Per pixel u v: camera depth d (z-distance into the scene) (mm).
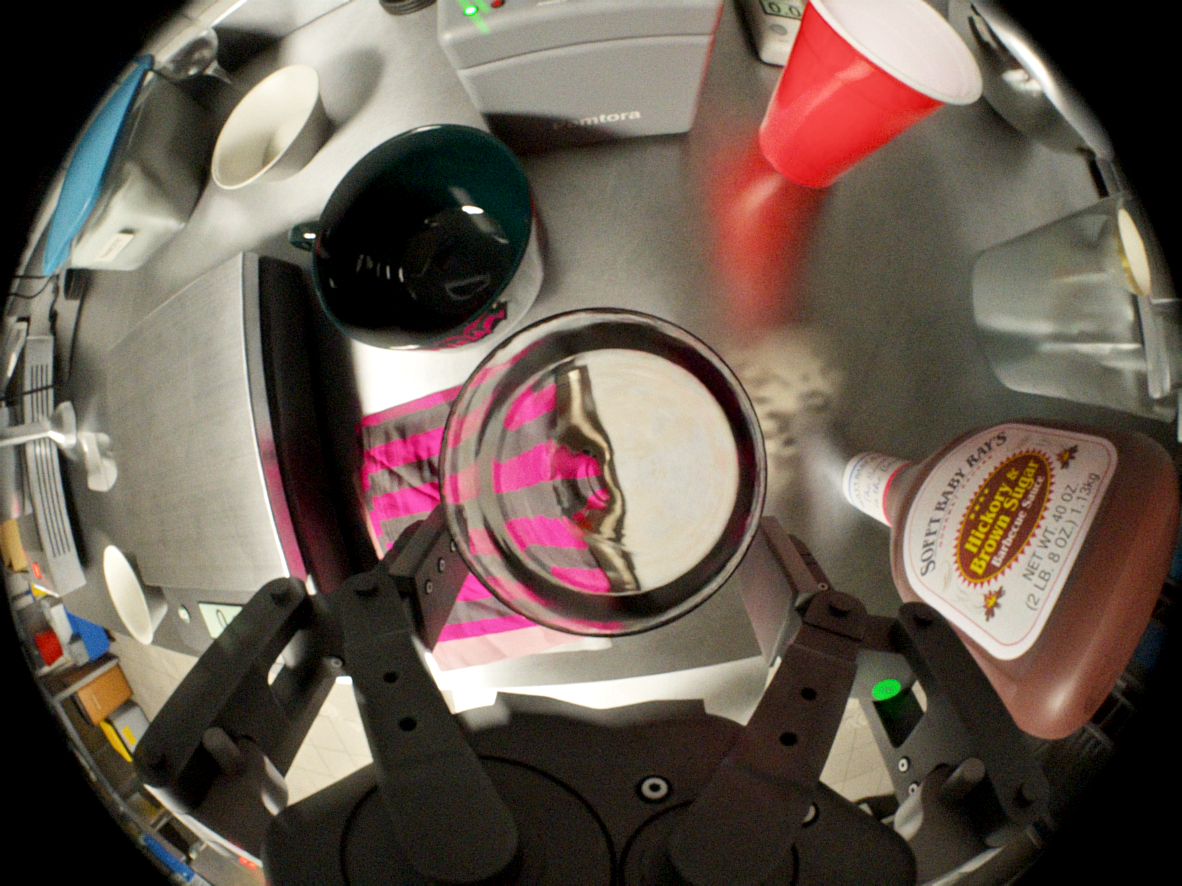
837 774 1316
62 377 329
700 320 279
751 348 279
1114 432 79
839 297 270
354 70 261
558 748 52
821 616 75
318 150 274
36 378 270
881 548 290
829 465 285
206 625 279
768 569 100
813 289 271
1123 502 62
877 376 275
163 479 240
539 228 206
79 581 342
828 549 293
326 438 304
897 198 255
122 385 234
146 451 239
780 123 211
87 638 1283
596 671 315
